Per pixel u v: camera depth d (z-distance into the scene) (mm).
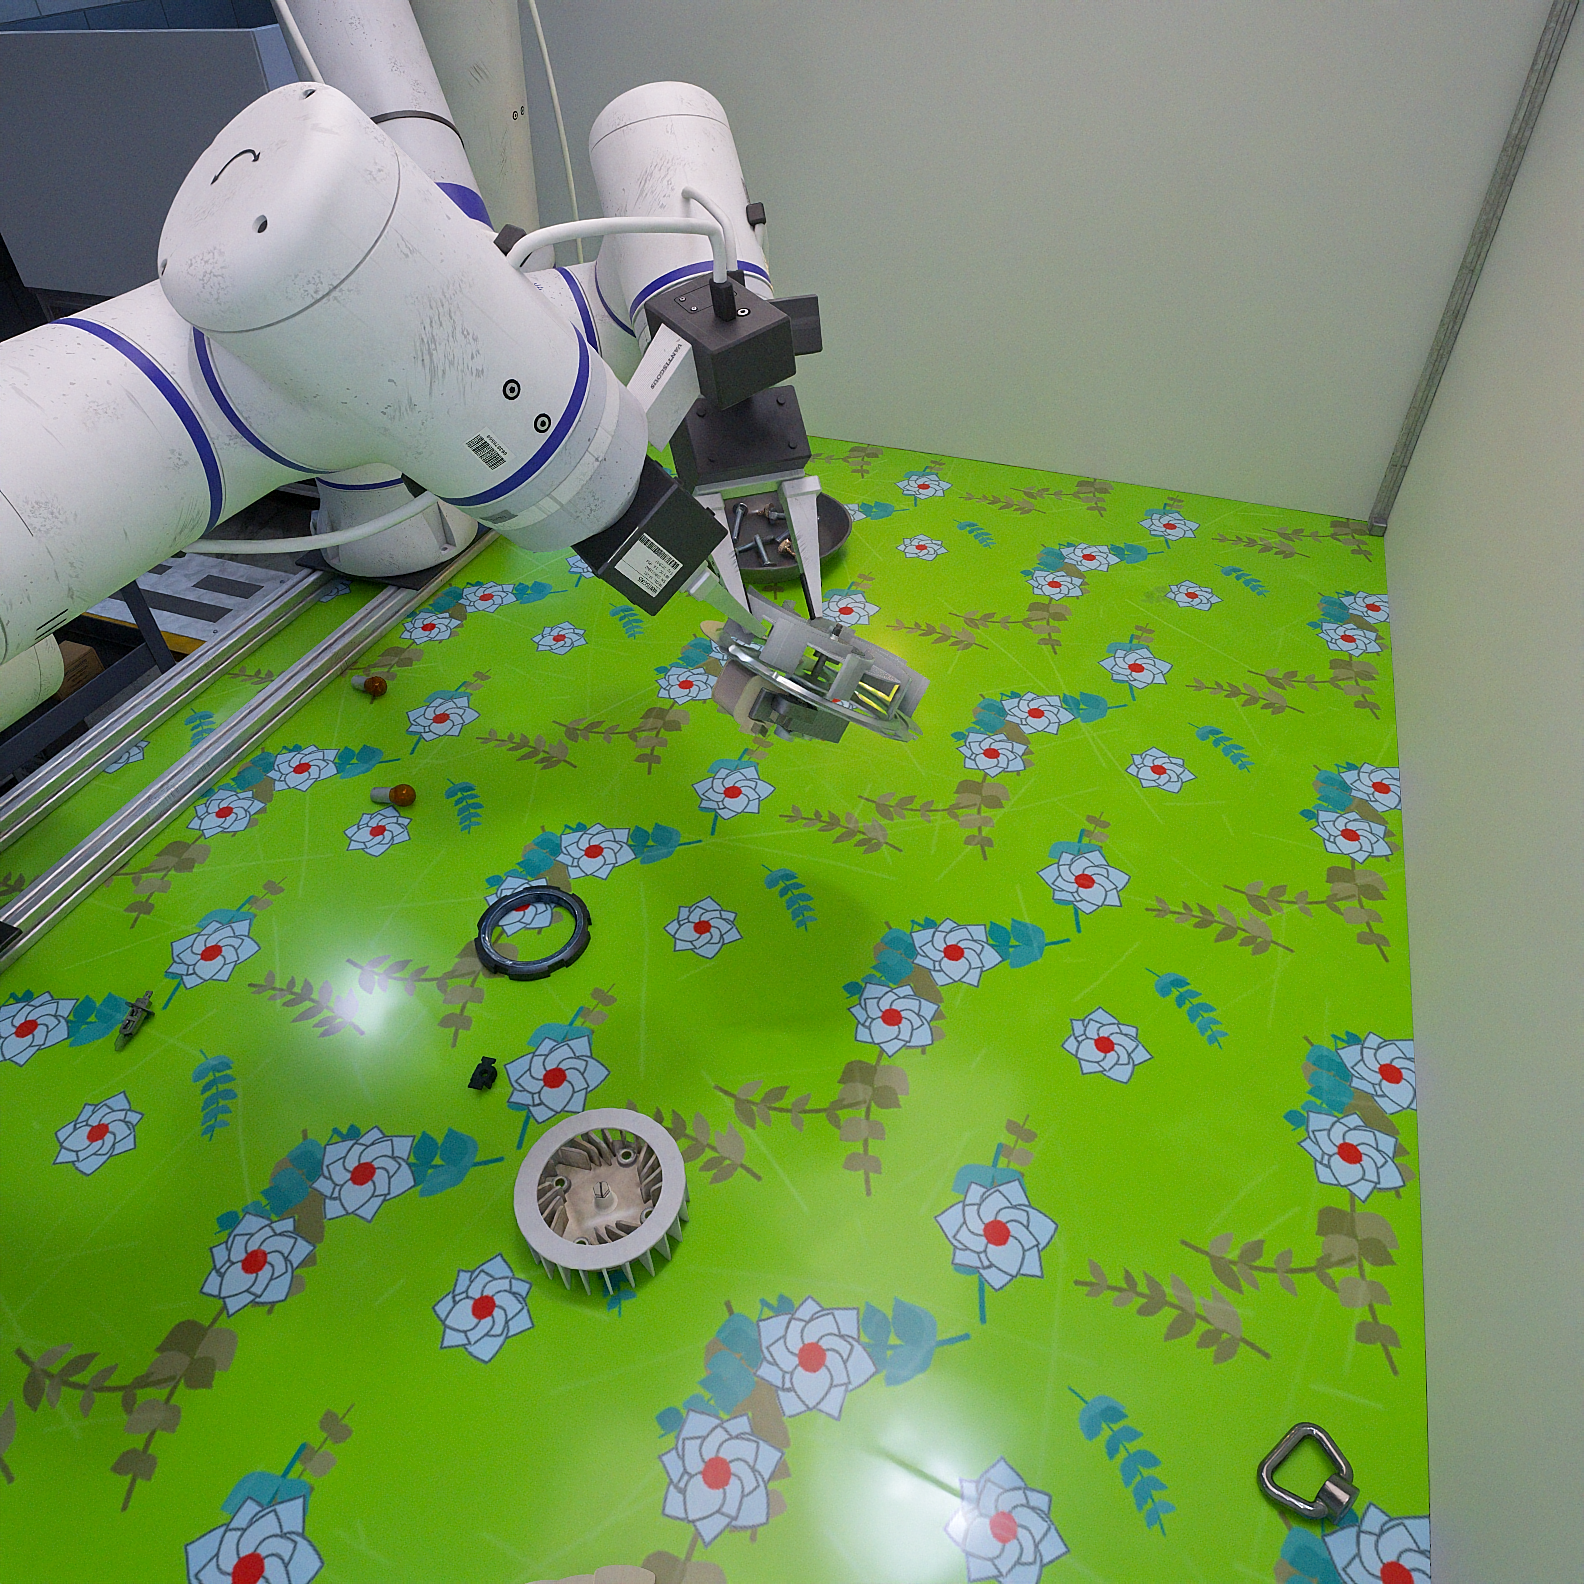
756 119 1388
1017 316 1430
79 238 2759
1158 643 1226
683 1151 767
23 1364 660
